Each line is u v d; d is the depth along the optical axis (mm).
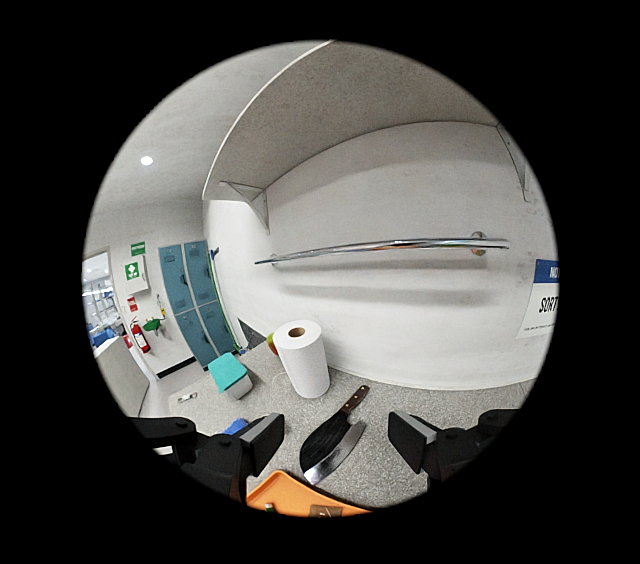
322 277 341
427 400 175
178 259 936
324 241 310
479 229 110
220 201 721
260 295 577
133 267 497
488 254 107
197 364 1156
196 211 1288
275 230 403
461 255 146
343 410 218
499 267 92
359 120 128
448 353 181
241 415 198
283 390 312
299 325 326
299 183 303
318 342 268
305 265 364
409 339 240
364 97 69
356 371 358
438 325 195
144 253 672
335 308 342
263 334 706
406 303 233
